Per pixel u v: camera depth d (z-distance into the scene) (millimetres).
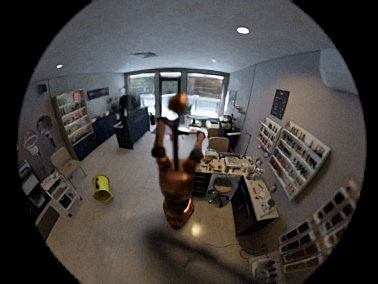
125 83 4179
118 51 1241
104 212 1377
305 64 567
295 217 658
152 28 739
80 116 2161
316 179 544
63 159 1469
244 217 1230
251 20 453
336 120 364
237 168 1580
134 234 1217
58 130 1547
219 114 4727
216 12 462
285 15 227
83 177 1871
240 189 1560
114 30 582
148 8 392
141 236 143
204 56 1939
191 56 2027
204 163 1699
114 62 1881
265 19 372
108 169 2279
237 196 1629
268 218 899
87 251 699
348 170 242
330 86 348
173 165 961
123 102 4080
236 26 615
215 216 1640
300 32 295
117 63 2050
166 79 4098
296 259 371
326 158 469
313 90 565
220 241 1257
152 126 4742
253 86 1905
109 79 3142
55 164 1231
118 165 2459
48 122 1083
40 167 990
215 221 1559
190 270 75
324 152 490
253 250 1061
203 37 1004
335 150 382
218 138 2321
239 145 2622
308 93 638
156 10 437
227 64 2362
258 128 1753
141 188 2003
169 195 957
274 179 1174
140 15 464
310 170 627
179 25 723
